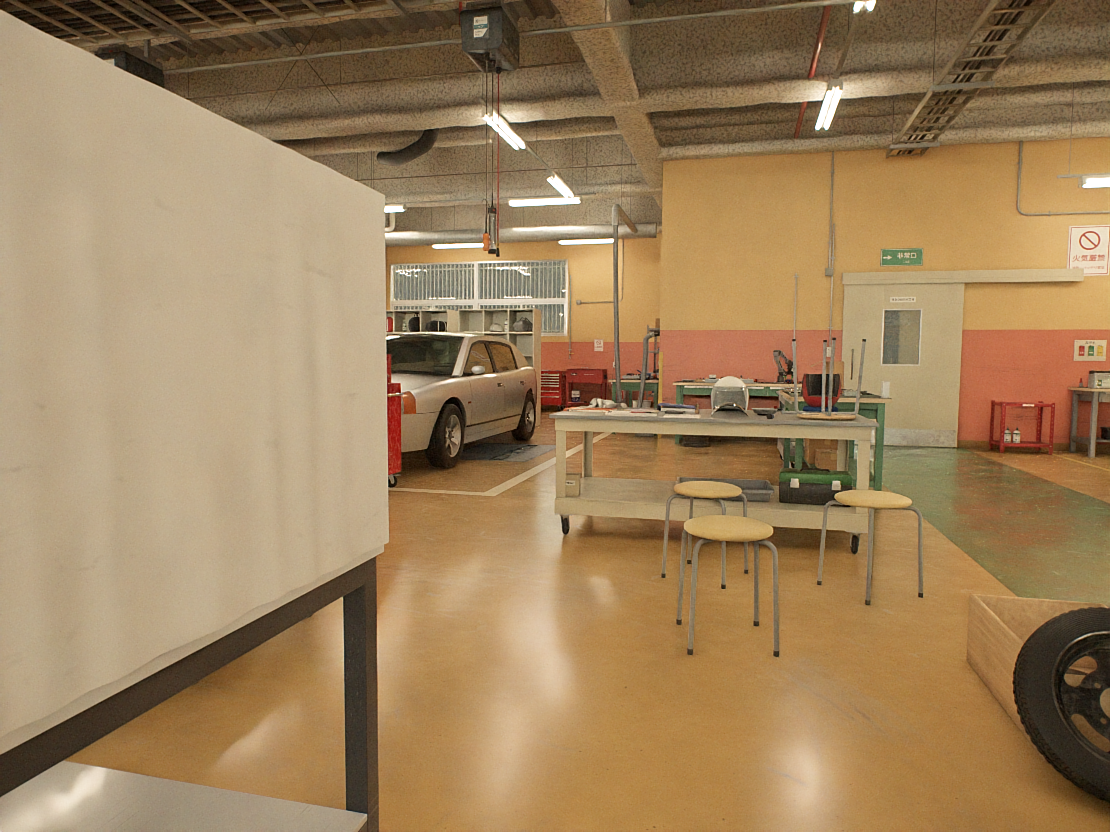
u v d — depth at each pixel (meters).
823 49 7.405
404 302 17.059
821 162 9.560
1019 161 8.980
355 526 1.205
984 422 9.292
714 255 9.968
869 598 3.180
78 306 0.687
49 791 1.355
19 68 0.622
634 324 15.780
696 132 9.797
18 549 0.633
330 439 1.116
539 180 12.216
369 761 1.303
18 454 0.630
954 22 7.104
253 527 0.951
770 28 7.514
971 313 9.247
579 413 4.435
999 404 8.901
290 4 5.436
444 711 2.181
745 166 9.794
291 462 1.024
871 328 9.494
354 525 1.202
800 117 8.549
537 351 12.044
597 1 5.613
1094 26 6.830
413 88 8.497
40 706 0.656
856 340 9.548
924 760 1.929
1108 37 6.801
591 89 8.003
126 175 0.738
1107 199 8.804
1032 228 9.019
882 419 5.357
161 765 1.873
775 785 1.810
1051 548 4.197
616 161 11.899
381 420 1.279
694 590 2.612
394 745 1.984
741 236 9.866
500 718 2.141
